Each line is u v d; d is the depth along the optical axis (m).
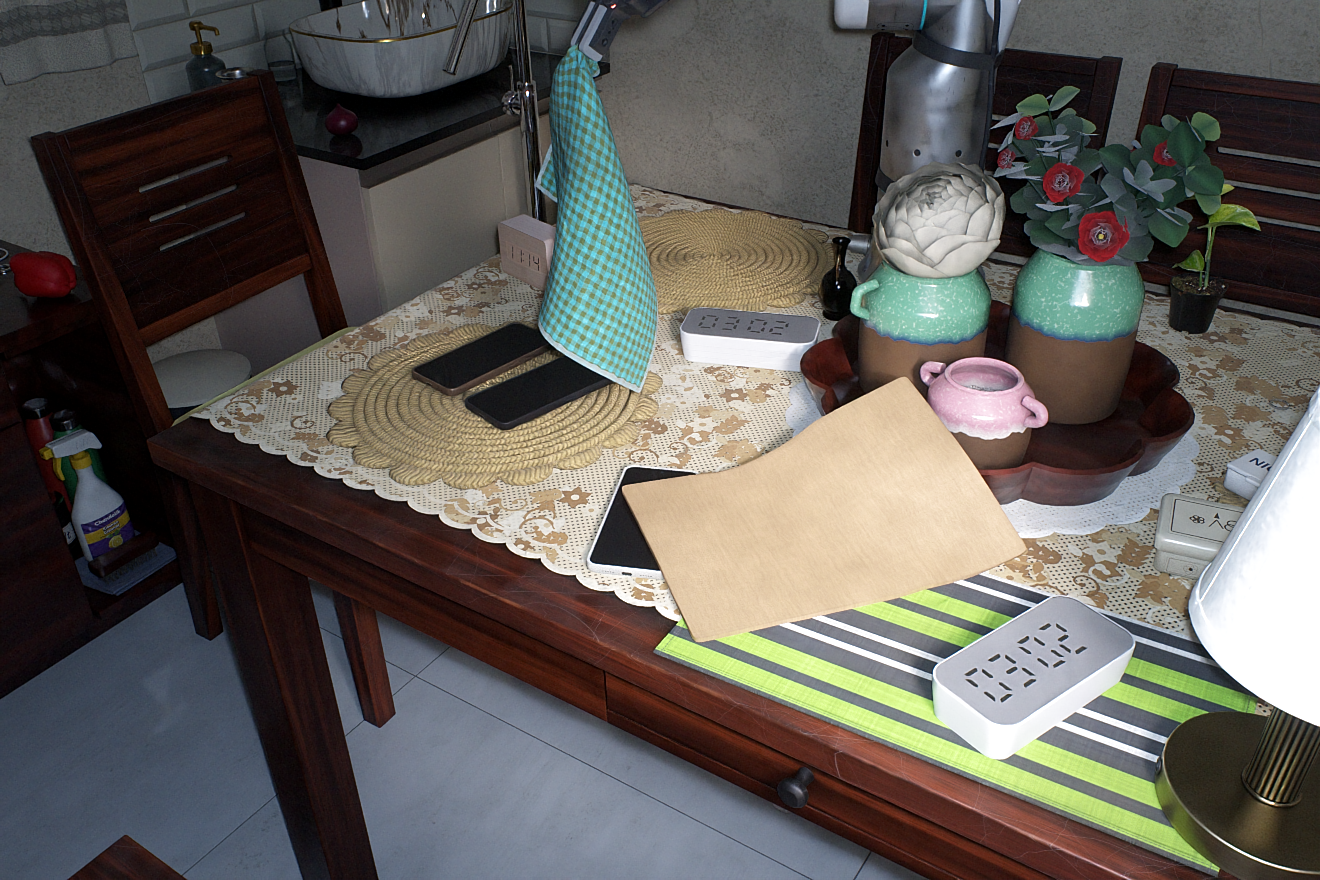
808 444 1.077
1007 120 1.079
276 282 1.948
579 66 0.895
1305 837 0.710
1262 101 1.703
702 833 1.672
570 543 1.019
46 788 1.776
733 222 1.629
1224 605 0.658
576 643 0.928
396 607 1.116
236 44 2.337
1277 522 0.624
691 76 2.370
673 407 1.216
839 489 1.033
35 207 2.090
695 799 1.724
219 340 2.507
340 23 2.343
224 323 2.465
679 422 1.190
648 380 1.251
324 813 1.458
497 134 2.252
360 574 1.125
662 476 1.090
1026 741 0.800
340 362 1.319
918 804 0.790
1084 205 1.067
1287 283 1.765
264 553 1.216
